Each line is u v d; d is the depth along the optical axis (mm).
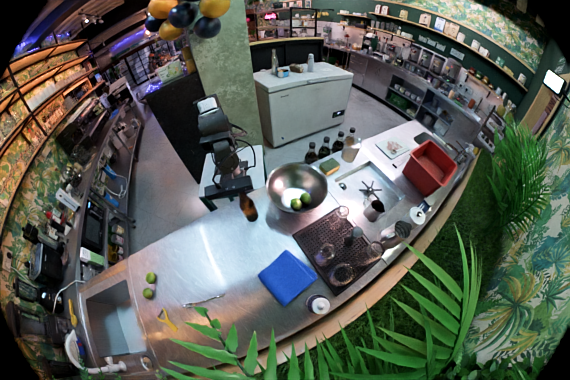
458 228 426
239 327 488
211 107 429
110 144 2077
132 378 230
